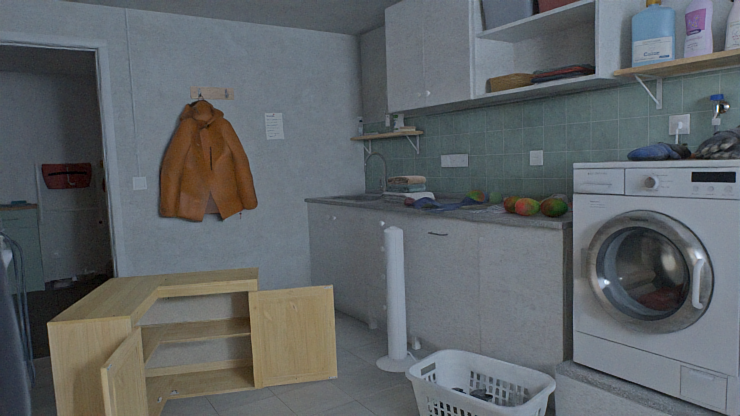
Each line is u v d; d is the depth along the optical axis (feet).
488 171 10.659
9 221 16.112
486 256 8.277
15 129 17.313
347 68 14.242
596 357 6.591
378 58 13.726
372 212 11.058
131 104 11.243
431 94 10.284
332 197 13.592
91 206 18.741
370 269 11.332
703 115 7.107
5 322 1.859
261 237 13.128
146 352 7.958
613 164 6.153
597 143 8.513
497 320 8.192
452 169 11.591
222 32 12.257
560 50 8.952
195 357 9.501
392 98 11.419
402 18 10.862
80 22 10.604
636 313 5.995
